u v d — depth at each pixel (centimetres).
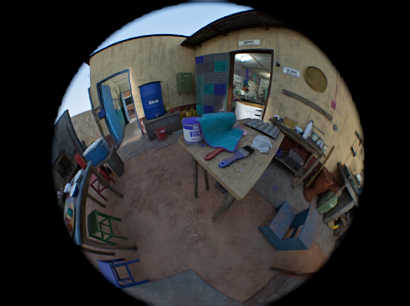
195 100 268.1
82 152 72.3
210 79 154.0
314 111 51.9
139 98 152.7
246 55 137.4
